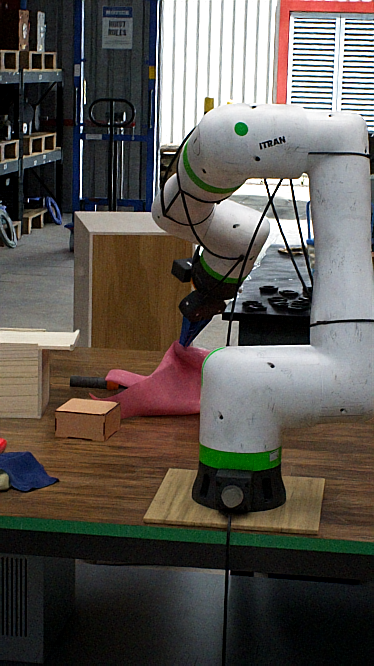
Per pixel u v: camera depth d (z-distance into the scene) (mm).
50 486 2306
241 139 2195
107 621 3133
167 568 4118
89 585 3345
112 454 2504
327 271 2233
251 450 2166
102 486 2314
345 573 2105
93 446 2553
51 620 2961
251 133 2198
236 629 3109
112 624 3117
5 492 2268
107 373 3152
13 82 11214
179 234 2650
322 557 2105
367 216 2253
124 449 2539
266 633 3091
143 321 3980
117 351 3394
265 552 2116
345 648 3022
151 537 2126
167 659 2942
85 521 2138
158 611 3199
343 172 2236
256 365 2160
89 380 2976
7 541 2171
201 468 2216
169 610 3206
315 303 2244
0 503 2211
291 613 3208
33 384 2724
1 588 2883
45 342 2744
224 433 2165
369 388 2199
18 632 2897
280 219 13550
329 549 2091
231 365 2155
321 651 3003
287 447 2582
